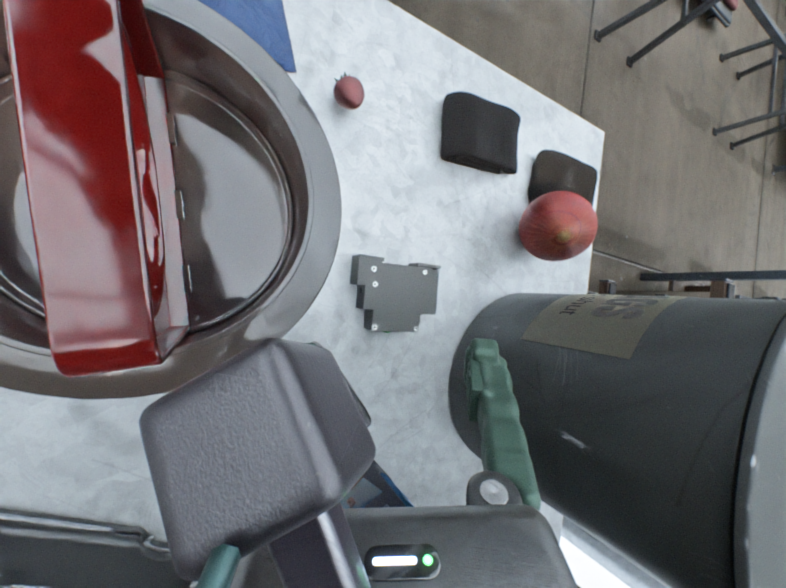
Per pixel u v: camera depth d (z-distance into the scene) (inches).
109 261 2.75
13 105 4.64
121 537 7.70
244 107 5.59
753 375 5.87
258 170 6.12
